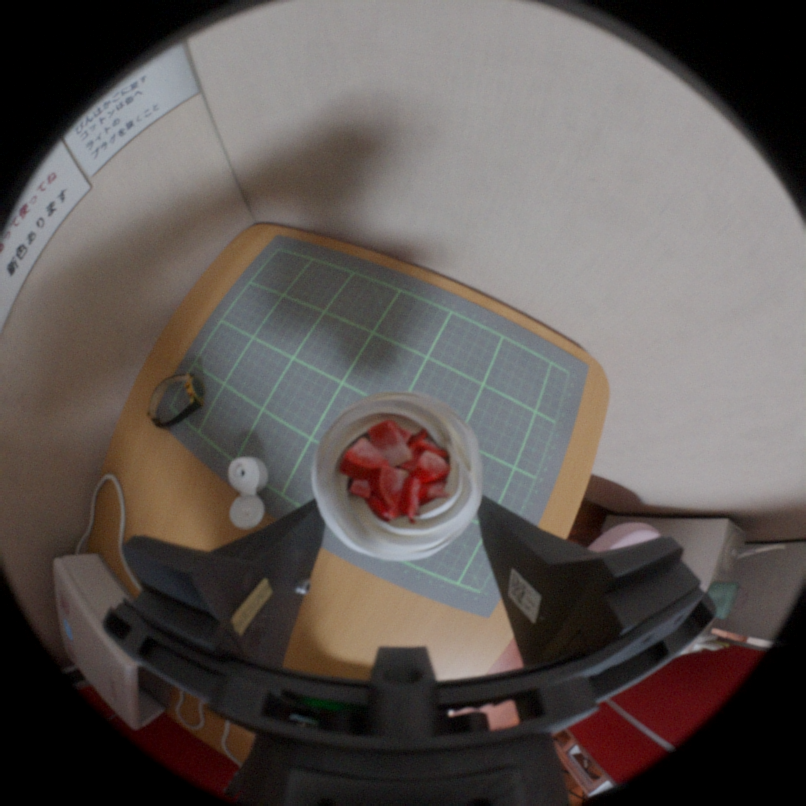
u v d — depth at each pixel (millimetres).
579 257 176
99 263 131
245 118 142
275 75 96
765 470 164
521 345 242
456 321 246
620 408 315
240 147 182
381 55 79
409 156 162
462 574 191
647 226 115
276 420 219
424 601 187
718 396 175
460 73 83
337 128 150
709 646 162
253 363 231
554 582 59
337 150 173
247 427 217
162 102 72
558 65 52
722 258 85
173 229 200
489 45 56
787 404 90
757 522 250
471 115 111
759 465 172
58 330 110
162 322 252
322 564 193
